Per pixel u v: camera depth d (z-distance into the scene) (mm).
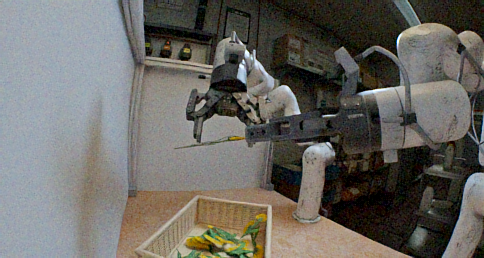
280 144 2180
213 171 1010
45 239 92
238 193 1001
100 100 312
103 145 359
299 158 2328
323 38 2428
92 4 166
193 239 487
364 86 2214
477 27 749
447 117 118
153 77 845
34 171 97
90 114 260
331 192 1824
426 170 1005
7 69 53
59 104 146
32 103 93
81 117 220
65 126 167
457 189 1517
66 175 167
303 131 184
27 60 75
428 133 137
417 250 890
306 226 657
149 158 863
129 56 562
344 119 188
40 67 97
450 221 699
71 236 151
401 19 1588
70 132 183
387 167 2884
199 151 970
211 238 473
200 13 1547
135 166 800
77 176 204
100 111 320
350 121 184
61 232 128
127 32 441
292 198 1574
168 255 412
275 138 202
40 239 84
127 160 775
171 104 894
